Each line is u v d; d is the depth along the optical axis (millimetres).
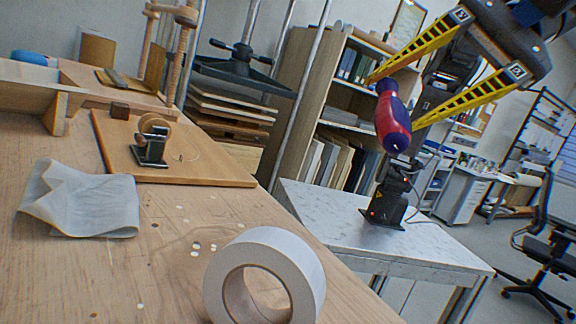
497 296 2648
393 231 778
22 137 577
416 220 918
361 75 2294
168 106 978
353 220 762
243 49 1905
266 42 2427
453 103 296
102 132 674
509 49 322
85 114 808
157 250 399
